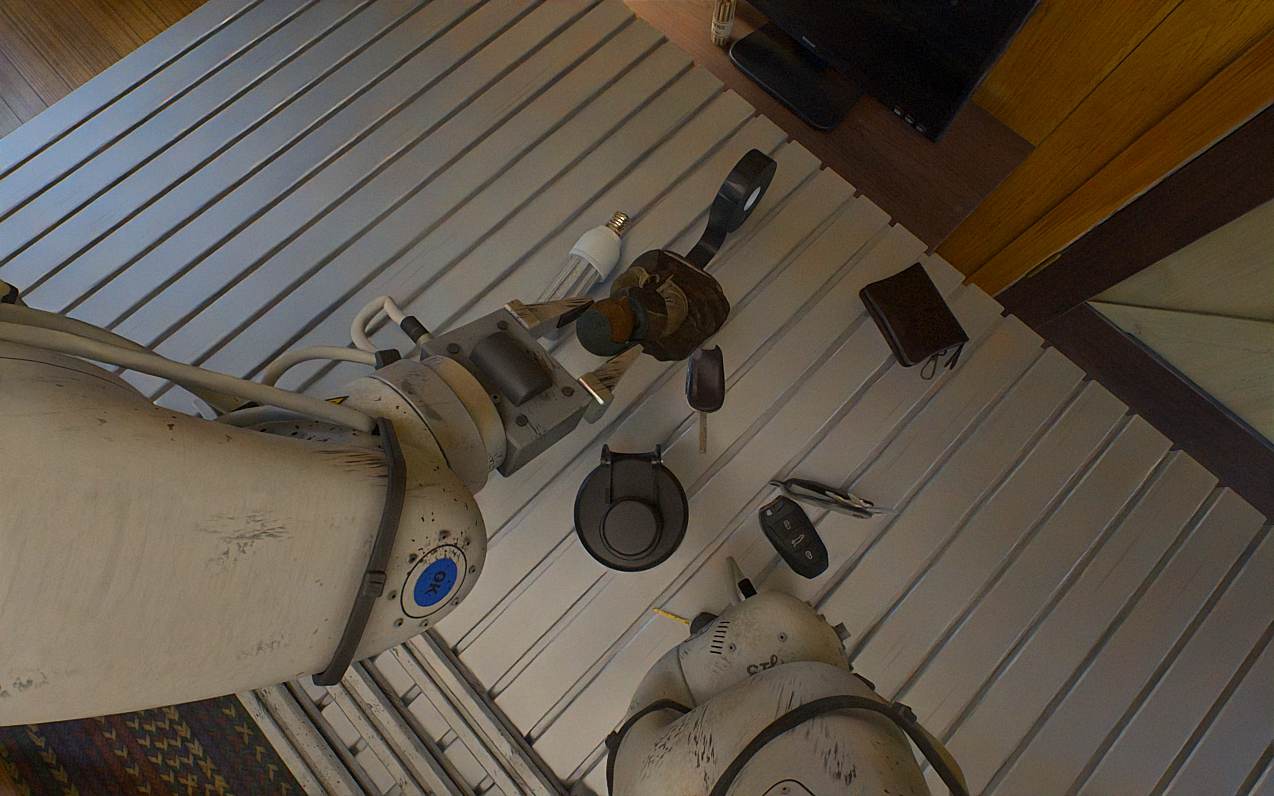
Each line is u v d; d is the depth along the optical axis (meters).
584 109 0.671
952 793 0.200
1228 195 0.870
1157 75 0.830
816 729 0.187
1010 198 1.144
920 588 0.531
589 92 0.677
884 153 0.982
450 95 0.679
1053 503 0.561
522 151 0.659
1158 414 1.247
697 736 0.218
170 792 1.184
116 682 0.129
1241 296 0.969
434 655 0.493
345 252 0.627
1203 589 0.527
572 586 0.535
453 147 0.660
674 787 0.206
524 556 0.543
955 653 0.516
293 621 0.157
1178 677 0.509
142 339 0.604
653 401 0.580
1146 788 0.487
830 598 0.529
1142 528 0.542
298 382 0.590
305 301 0.613
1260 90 0.748
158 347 0.602
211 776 1.191
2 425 0.117
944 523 0.545
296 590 0.155
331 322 0.606
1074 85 0.918
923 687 0.509
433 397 0.249
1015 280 1.277
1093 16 0.837
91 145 0.667
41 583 0.113
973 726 0.501
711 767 0.199
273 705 0.485
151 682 0.135
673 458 0.565
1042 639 0.518
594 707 0.509
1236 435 1.143
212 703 1.226
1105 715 0.502
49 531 0.114
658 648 0.520
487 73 0.686
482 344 0.291
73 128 0.679
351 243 0.639
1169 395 1.193
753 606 0.304
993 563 0.535
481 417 0.264
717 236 0.610
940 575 0.533
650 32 0.699
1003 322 0.598
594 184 0.645
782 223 0.630
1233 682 0.513
